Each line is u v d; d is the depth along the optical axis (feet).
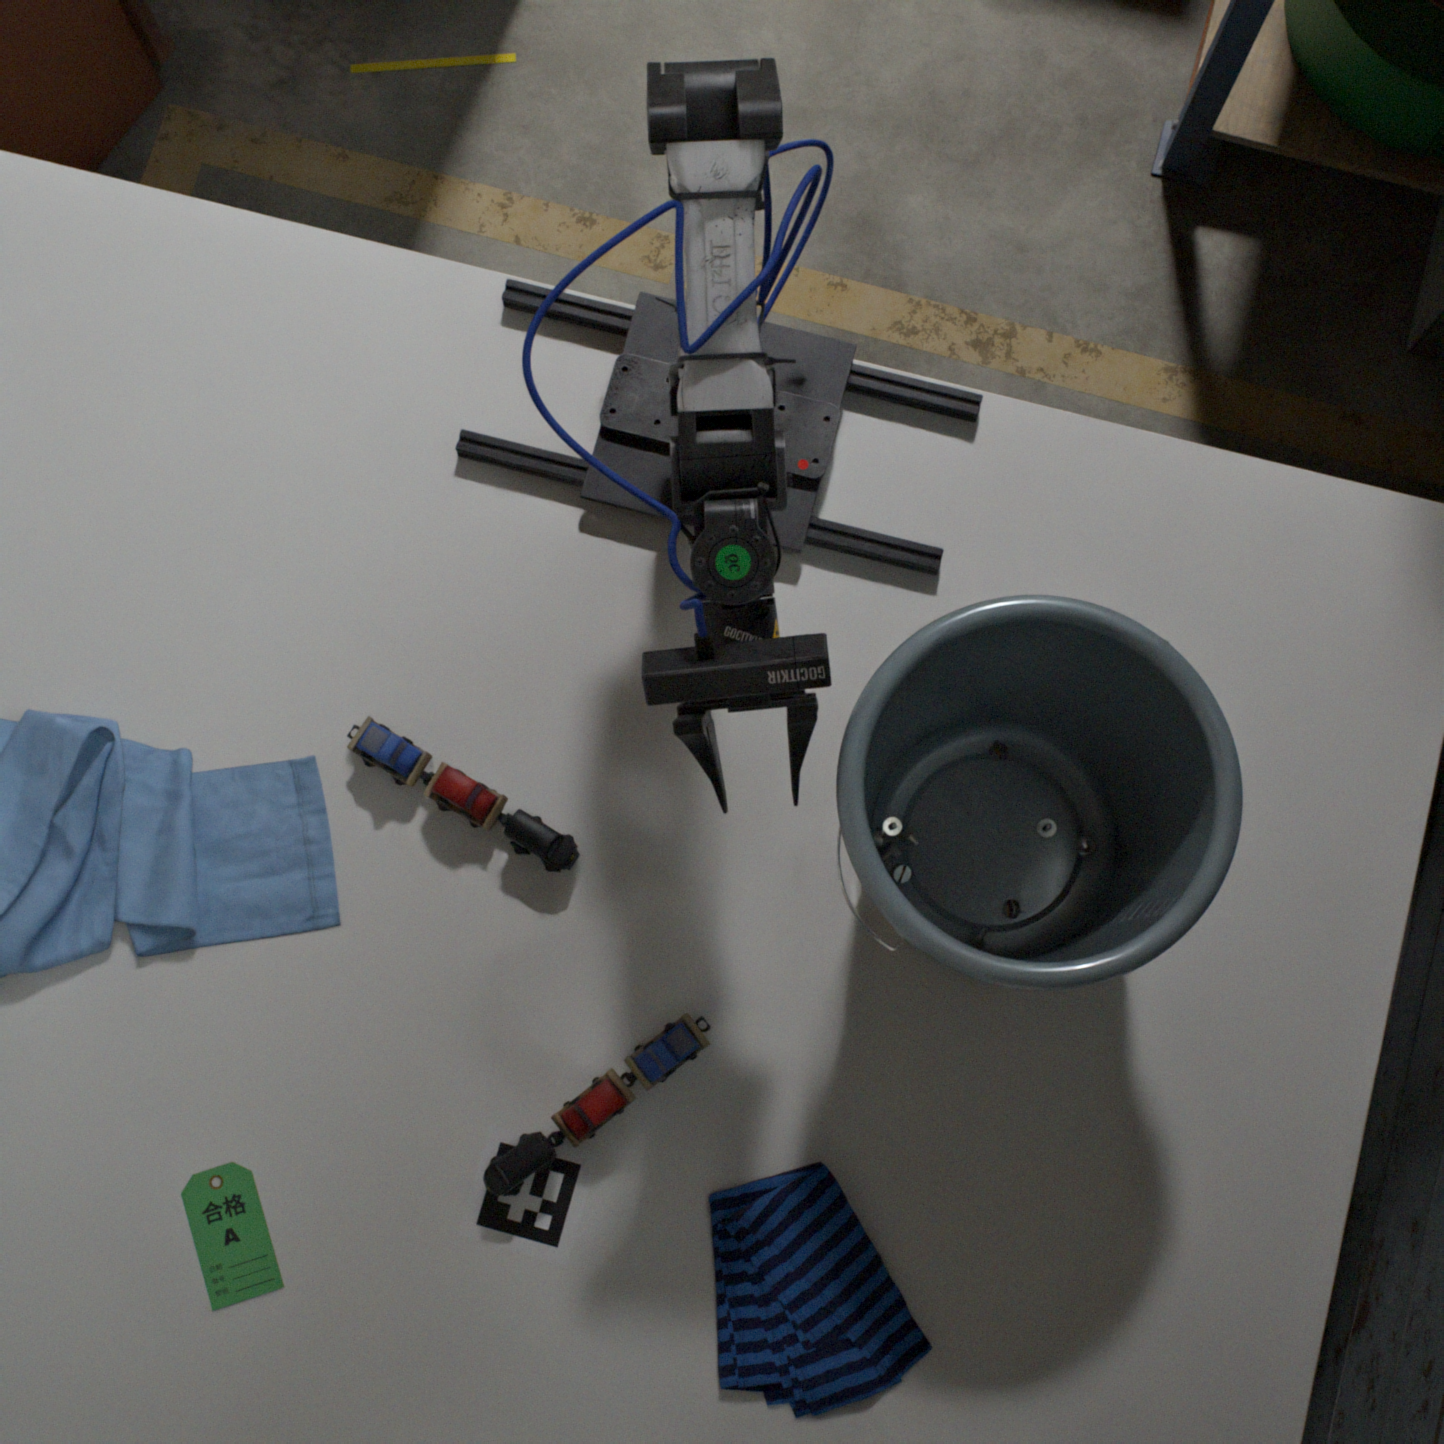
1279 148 8.268
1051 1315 5.307
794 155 8.682
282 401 5.802
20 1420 5.265
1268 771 5.584
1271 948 5.490
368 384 5.811
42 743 5.496
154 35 8.278
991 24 8.797
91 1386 5.281
